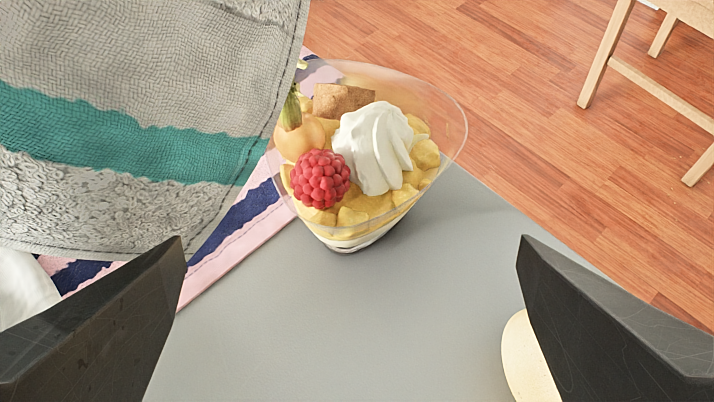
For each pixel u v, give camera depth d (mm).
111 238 129
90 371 88
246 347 206
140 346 104
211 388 197
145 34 93
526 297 121
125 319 98
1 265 218
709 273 1172
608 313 89
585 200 1289
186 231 142
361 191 193
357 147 178
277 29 119
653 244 1217
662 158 1362
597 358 93
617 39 1268
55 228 118
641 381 81
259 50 116
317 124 188
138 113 103
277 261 227
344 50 1614
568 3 1741
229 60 110
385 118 183
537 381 165
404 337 208
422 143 199
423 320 212
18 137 94
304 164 172
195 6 97
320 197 171
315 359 203
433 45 1624
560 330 105
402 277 222
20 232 116
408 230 236
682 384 72
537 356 168
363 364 202
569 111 1460
